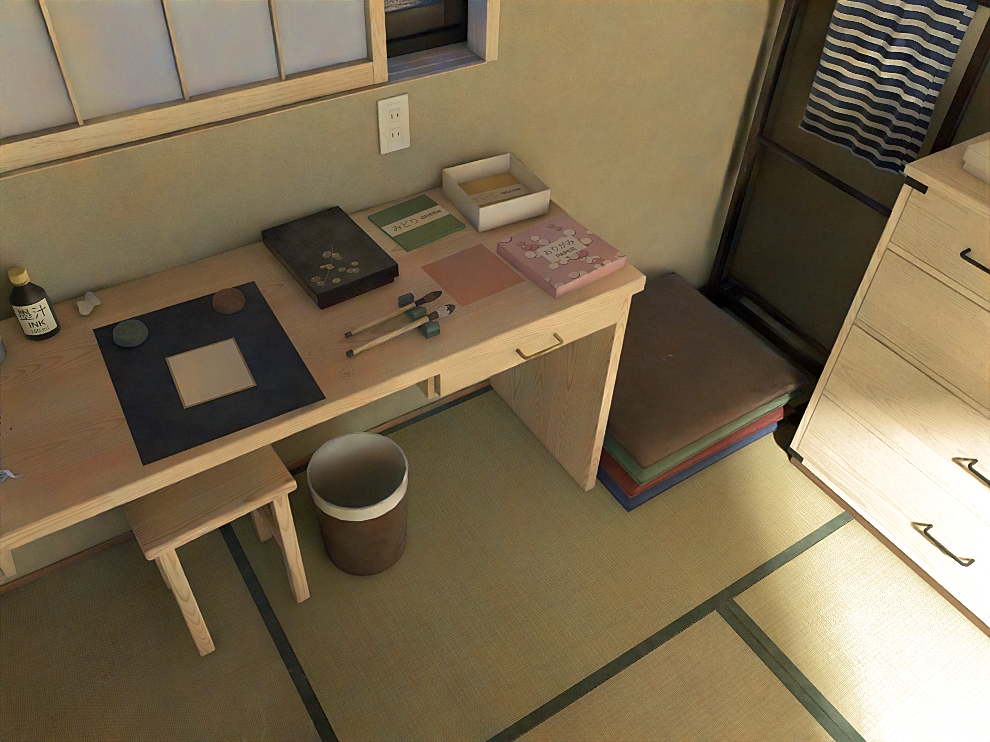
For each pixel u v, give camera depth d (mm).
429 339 1488
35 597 1870
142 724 1673
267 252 1661
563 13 1764
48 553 1885
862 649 1852
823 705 1754
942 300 1665
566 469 2193
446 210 1794
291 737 1667
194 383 1379
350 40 1535
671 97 2113
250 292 1563
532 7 1711
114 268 1549
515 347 1587
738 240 2711
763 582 1970
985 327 1606
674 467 2093
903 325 1765
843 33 1918
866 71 1906
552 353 2032
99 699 1707
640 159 2193
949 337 1681
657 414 2045
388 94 1648
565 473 2192
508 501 2118
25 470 1240
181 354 1428
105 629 1821
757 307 2732
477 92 1766
